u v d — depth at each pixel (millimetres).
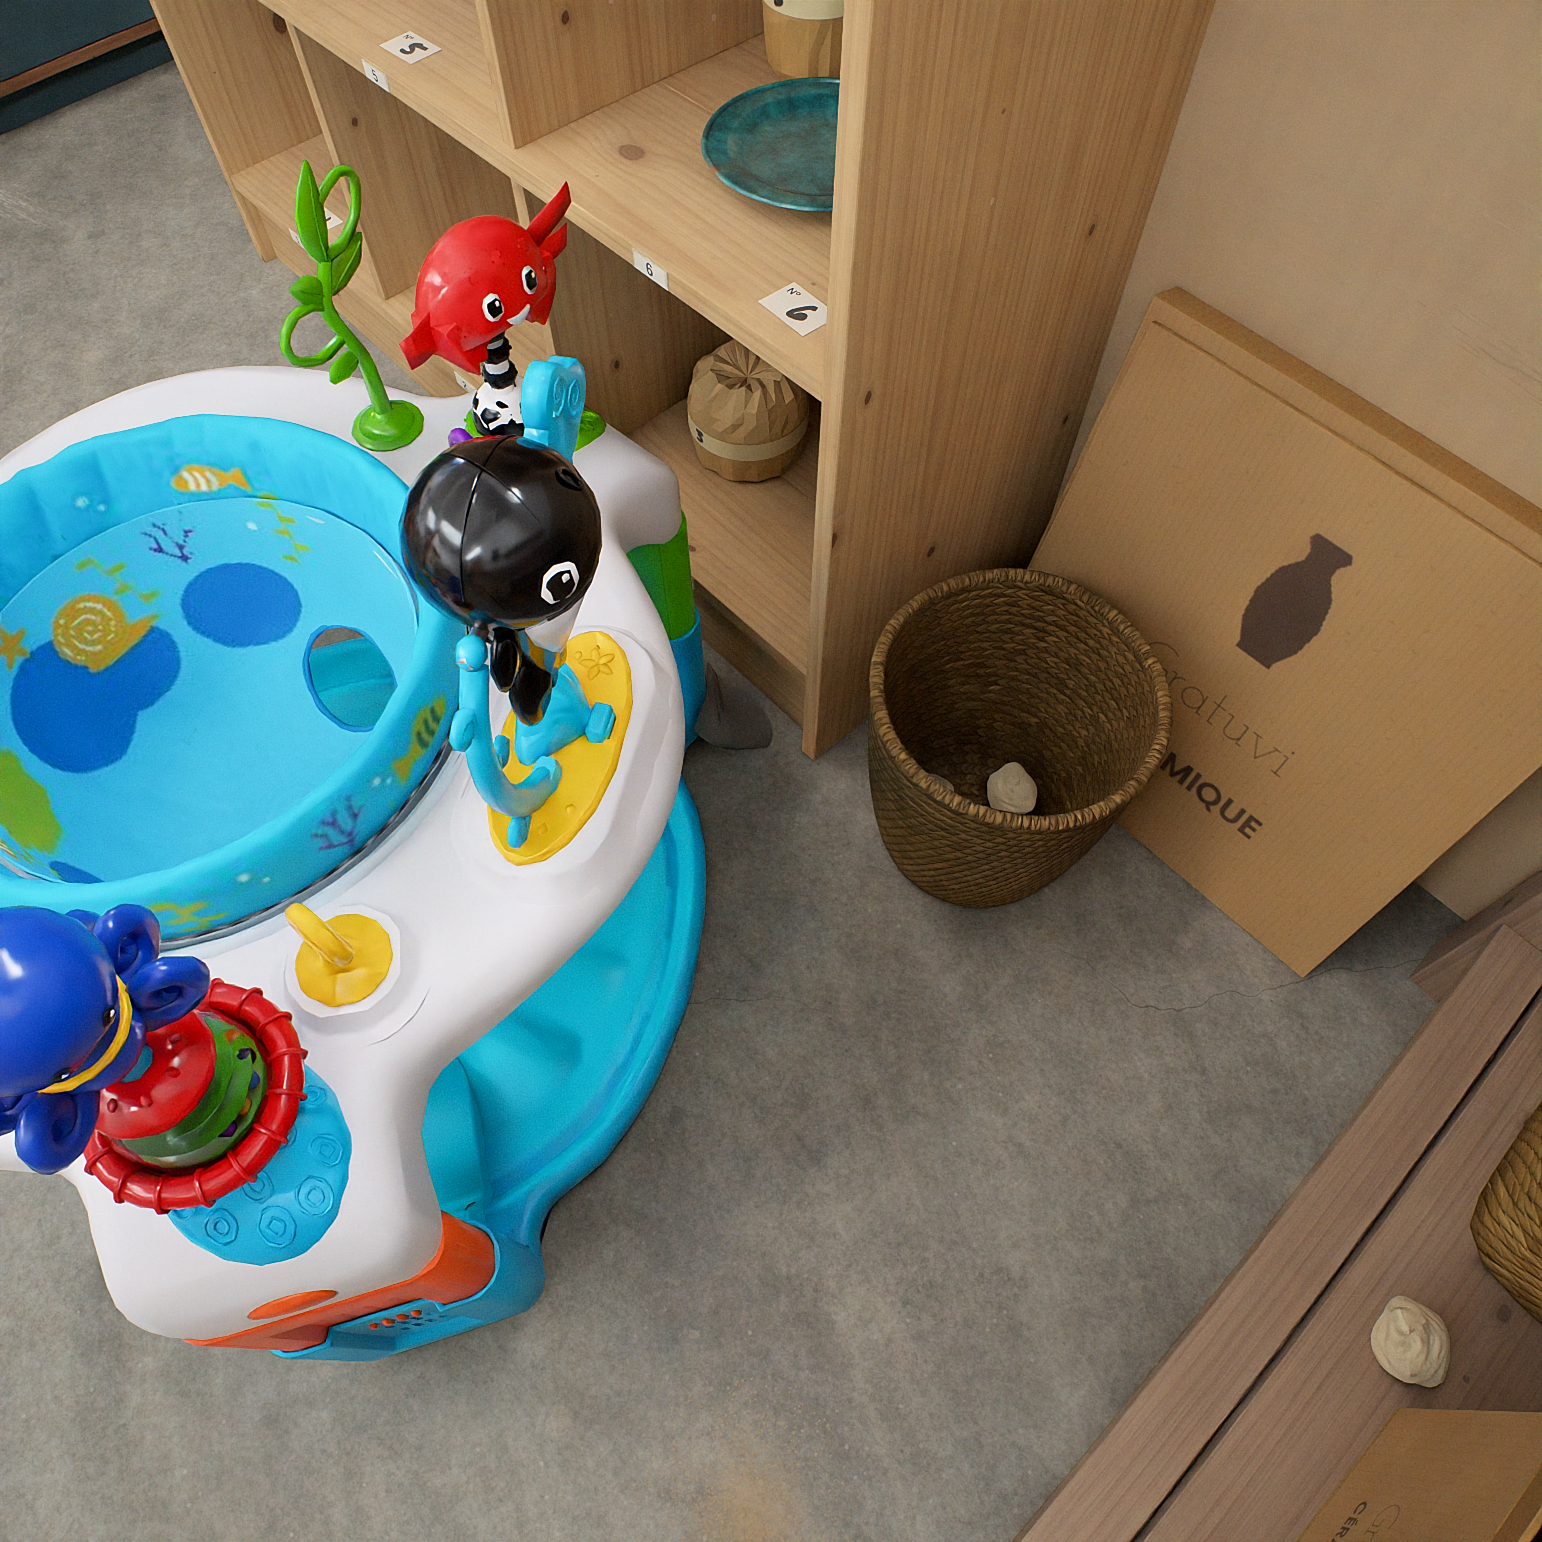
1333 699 908
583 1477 849
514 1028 1004
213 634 843
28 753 741
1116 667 962
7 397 1450
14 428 1421
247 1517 831
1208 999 1045
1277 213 793
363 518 745
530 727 629
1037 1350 895
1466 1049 859
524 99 853
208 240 1618
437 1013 596
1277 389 838
